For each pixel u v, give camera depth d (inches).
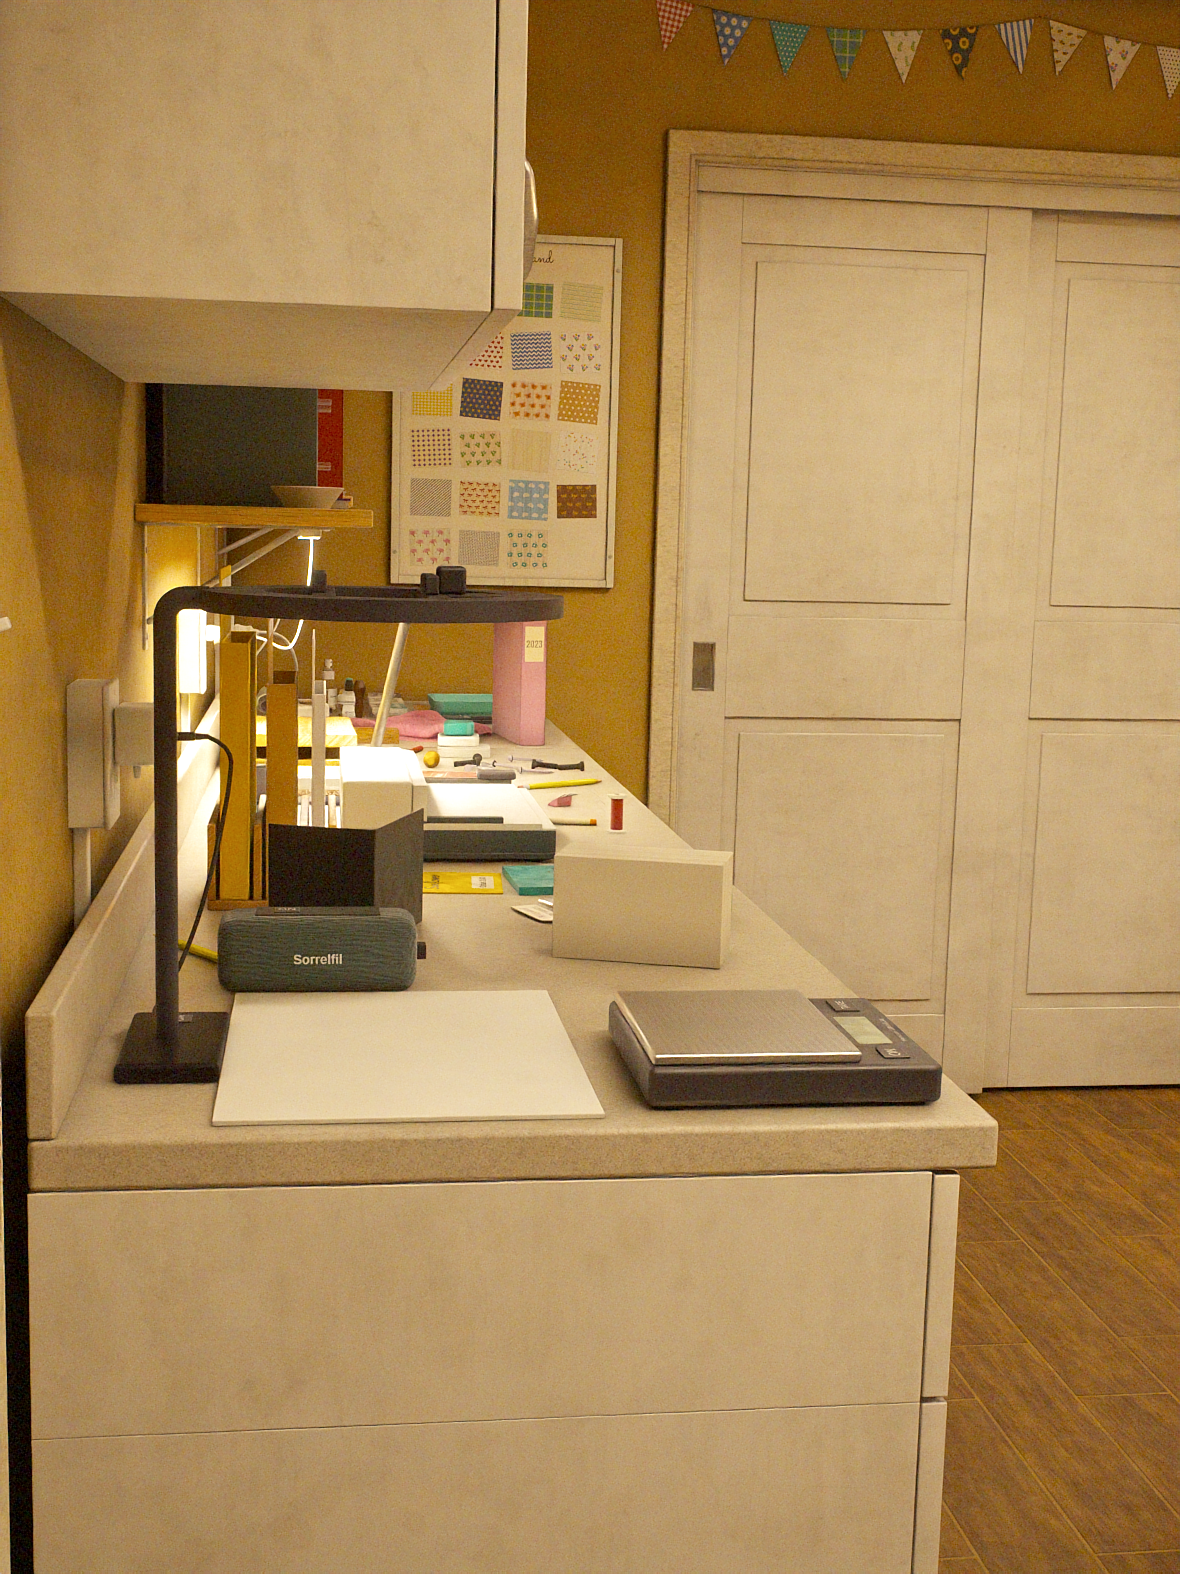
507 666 129.25
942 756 164.26
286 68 44.25
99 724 57.25
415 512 153.72
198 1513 46.58
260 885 71.22
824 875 164.30
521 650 125.37
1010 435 160.88
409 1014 56.34
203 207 44.43
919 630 162.25
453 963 63.65
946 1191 48.22
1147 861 170.19
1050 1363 115.48
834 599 160.87
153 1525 46.47
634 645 158.21
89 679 59.32
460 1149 46.18
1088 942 170.52
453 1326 46.81
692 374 156.35
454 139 45.01
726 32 151.92
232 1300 45.92
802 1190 47.59
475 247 45.44
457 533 154.46
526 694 125.88
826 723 162.55
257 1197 45.64
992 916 168.78
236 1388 46.26
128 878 61.25
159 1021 51.58
